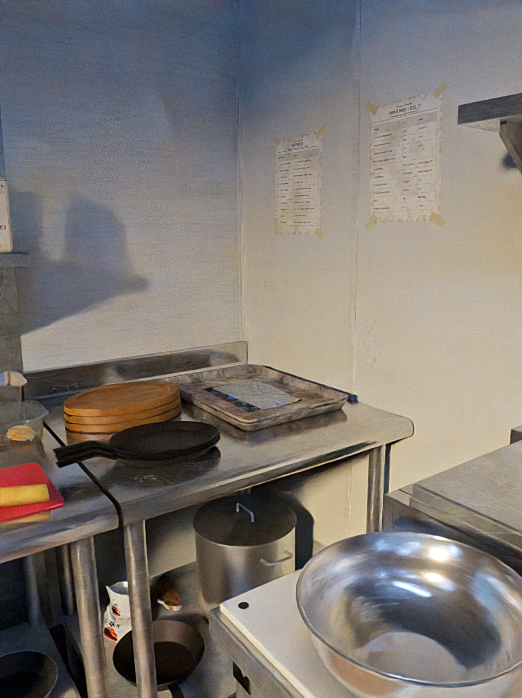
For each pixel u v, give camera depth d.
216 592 1.569
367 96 1.353
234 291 1.917
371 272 1.420
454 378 1.251
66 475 1.065
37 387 1.554
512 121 0.806
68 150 1.529
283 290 1.737
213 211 1.820
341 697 0.571
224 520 1.633
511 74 1.045
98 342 1.672
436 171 1.218
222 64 1.749
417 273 1.300
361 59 1.352
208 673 1.421
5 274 1.487
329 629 0.641
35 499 0.935
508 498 0.799
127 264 1.683
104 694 1.047
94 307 1.647
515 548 0.713
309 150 1.552
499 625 0.622
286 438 1.251
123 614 1.549
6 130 1.430
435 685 0.469
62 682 1.386
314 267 1.602
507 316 1.123
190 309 1.832
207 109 1.747
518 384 1.122
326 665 0.551
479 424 1.211
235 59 1.769
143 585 1.057
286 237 1.691
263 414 1.386
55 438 1.295
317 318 1.620
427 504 0.833
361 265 1.446
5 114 1.422
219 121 1.778
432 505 0.825
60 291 1.582
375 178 1.366
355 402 1.506
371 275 1.422
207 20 1.695
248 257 1.875
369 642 0.647
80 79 1.514
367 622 0.670
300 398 1.515
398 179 1.307
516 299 1.102
